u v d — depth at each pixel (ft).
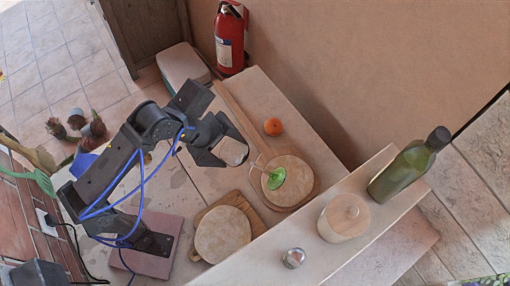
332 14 3.130
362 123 3.691
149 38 7.116
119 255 2.776
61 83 7.616
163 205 3.389
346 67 3.411
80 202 1.811
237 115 3.922
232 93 4.118
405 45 2.533
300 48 4.003
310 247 2.226
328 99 4.072
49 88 7.531
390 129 3.293
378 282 3.035
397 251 3.191
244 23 4.953
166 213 3.349
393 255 3.170
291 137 3.855
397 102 2.992
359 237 2.271
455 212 2.920
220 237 3.183
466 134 2.379
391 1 2.401
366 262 3.132
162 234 3.152
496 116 2.036
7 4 9.318
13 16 8.967
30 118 7.081
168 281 3.018
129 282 2.925
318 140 3.853
